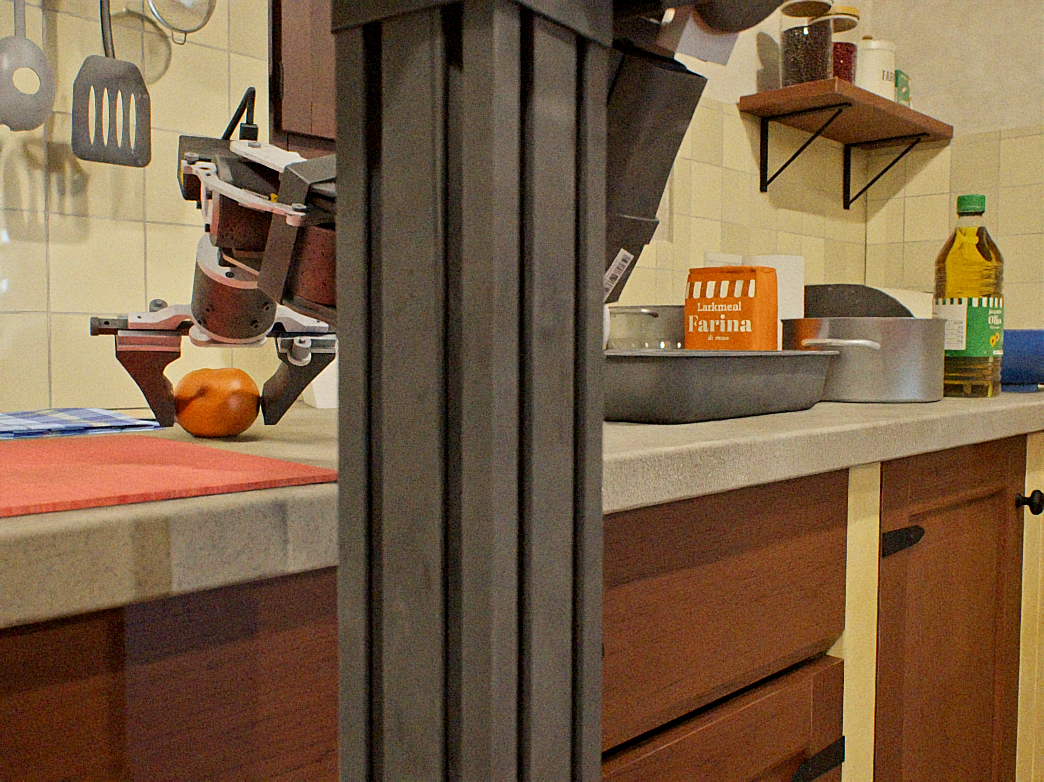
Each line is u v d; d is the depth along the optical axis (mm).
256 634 491
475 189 268
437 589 281
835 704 947
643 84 422
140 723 450
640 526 714
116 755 442
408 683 289
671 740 758
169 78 1055
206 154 646
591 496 312
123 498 433
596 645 318
